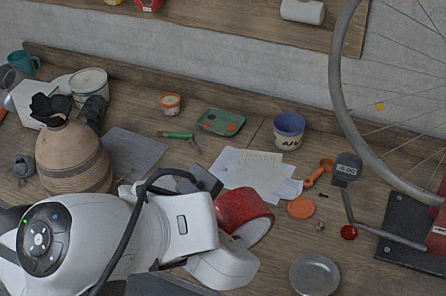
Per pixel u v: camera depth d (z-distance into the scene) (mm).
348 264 998
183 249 485
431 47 1058
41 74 1621
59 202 403
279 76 1309
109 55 1543
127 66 1508
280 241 1053
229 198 650
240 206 641
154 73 1477
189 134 1323
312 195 1156
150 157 1270
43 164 1012
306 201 1132
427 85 1126
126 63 1519
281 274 986
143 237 458
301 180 1175
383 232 994
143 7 1251
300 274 977
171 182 1010
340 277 941
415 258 987
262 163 1243
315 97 1302
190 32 1340
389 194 1149
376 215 1100
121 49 1501
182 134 1323
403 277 965
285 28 1178
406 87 1157
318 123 1328
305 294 938
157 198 503
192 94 1466
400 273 973
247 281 567
